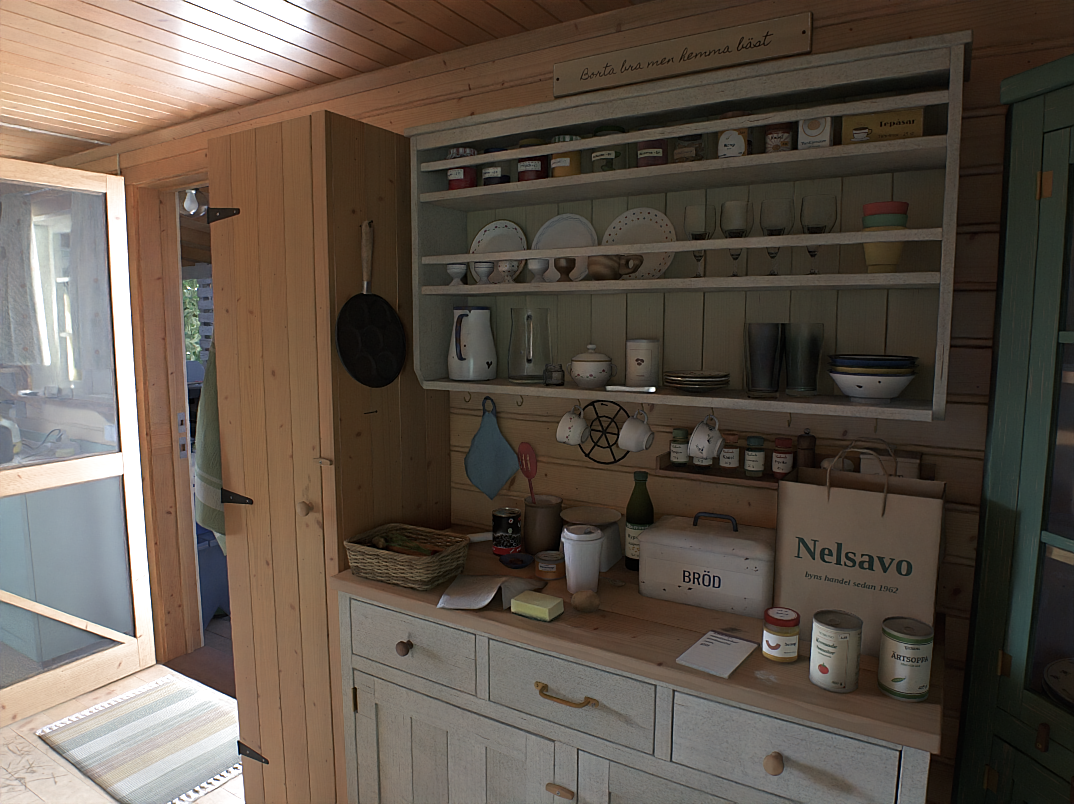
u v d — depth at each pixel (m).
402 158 1.769
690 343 1.605
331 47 1.814
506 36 1.750
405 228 1.796
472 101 1.866
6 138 2.630
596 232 1.700
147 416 2.833
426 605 1.457
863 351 1.416
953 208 1.135
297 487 1.711
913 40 1.128
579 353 1.757
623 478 1.744
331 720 1.737
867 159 1.247
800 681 1.133
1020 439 1.101
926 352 1.356
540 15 1.627
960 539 1.368
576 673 1.297
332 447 1.633
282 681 1.824
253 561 1.835
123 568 2.938
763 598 1.369
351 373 1.601
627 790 1.264
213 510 1.865
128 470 2.777
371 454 1.740
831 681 1.097
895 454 1.353
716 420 1.454
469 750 1.465
